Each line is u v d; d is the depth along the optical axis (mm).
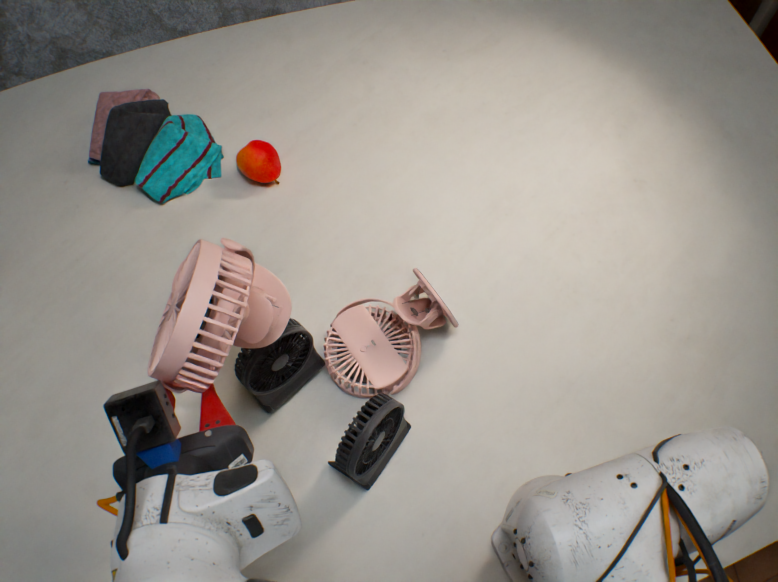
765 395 867
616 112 1109
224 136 1083
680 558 440
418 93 1124
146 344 911
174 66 1165
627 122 1099
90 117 1112
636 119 1103
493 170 1047
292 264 969
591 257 973
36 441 841
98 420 858
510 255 975
